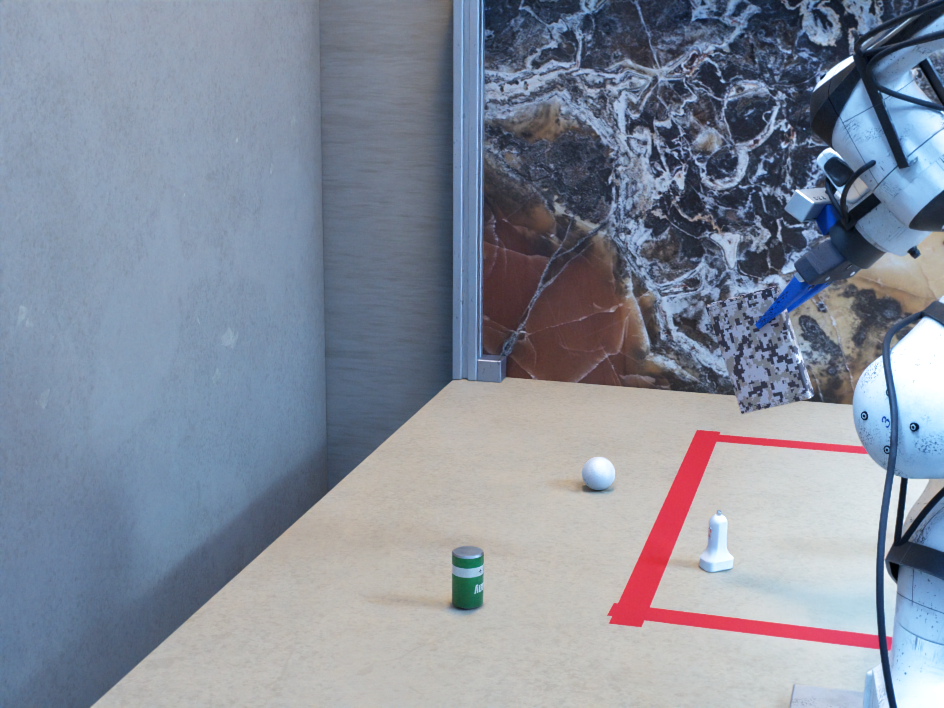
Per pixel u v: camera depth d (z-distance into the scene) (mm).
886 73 1397
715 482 2050
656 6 2336
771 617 1637
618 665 1527
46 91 1713
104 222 1864
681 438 2232
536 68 2409
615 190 2421
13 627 1723
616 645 1571
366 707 1440
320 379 2636
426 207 2546
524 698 1459
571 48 2386
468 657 1543
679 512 1940
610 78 2381
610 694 1468
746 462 2130
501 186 2470
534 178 2452
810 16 2278
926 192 1421
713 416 2337
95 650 1916
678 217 2404
